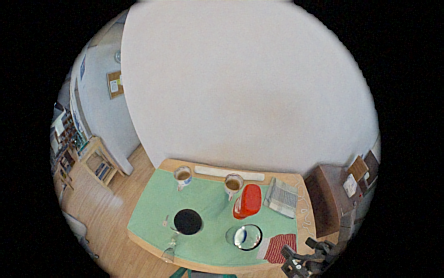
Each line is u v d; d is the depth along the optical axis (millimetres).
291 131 303
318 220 194
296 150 354
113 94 768
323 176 283
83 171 737
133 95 292
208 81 251
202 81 253
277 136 333
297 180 389
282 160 410
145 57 180
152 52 171
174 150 483
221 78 240
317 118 228
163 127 394
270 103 260
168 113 344
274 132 325
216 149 431
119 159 918
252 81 228
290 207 264
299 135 303
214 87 262
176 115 347
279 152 382
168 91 283
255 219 271
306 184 418
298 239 153
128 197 844
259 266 115
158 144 475
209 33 136
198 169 420
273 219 258
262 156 415
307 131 280
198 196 349
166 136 427
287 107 251
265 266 108
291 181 390
